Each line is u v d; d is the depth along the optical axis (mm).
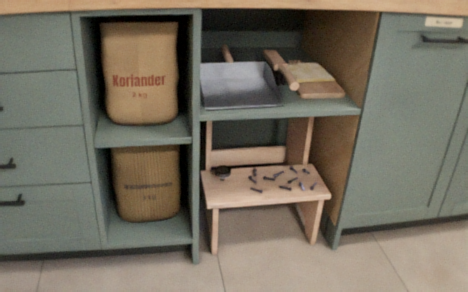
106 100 1235
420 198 1505
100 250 1450
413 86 1264
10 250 1301
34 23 983
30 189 1205
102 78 1455
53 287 1332
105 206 1368
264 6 1042
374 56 1183
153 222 1459
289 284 1400
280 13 1676
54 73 1053
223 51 1452
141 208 1404
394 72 1229
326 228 1587
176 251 1510
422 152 1399
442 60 1236
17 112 1085
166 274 1415
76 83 1076
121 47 1154
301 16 1697
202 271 1435
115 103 1219
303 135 1589
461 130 1373
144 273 1413
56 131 1131
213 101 1267
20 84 1050
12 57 1013
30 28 987
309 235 1570
